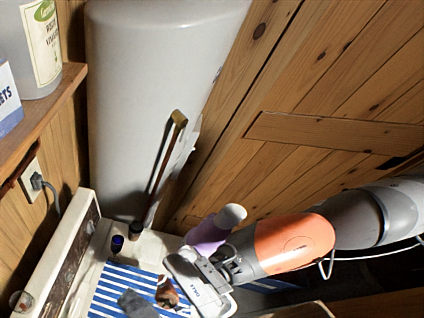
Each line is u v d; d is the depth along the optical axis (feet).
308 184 3.391
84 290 2.382
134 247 2.636
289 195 3.674
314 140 2.808
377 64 2.107
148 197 2.931
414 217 0.976
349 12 1.908
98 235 2.779
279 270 1.178
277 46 2.158
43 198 2.519
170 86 1.625
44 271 1.975
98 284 2.429
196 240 2.036
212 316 1.281
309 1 1.864
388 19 1.870
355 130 2.572
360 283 3.553
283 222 1.144
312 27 1.980
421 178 1.008
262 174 3.515
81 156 3.370
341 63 2.182
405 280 3.197
